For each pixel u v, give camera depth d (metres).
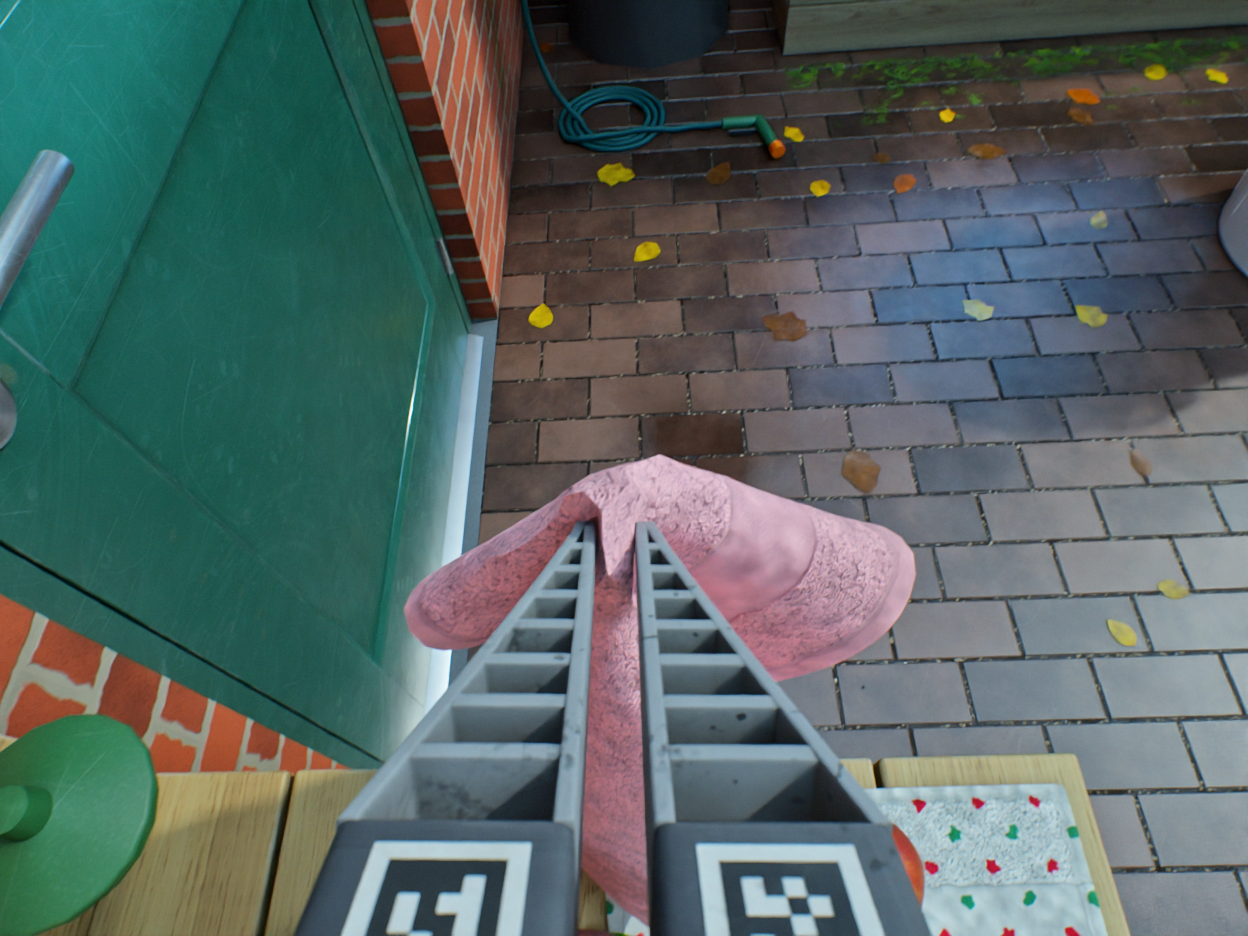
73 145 0.552
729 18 2.346
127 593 0.588
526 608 0.127
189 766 0.558
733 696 0.103
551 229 1.916
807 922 0.071
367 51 1.164
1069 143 1.952
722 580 0.200
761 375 1.639
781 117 2.085
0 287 0.407
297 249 0.928
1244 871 1.117
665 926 0.071
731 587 0.204
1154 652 1.288
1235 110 1.975
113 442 0.580
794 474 1.509
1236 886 1.108
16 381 0.494
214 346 0.742
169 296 0.676
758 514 0.188
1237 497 1.421
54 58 0.538
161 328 0.663
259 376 0.825
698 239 1.863
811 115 2.081
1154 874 1.123
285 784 0.450
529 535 0.180
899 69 2.157
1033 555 1.389
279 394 0.868
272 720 0.795
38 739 0.263
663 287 1.789
